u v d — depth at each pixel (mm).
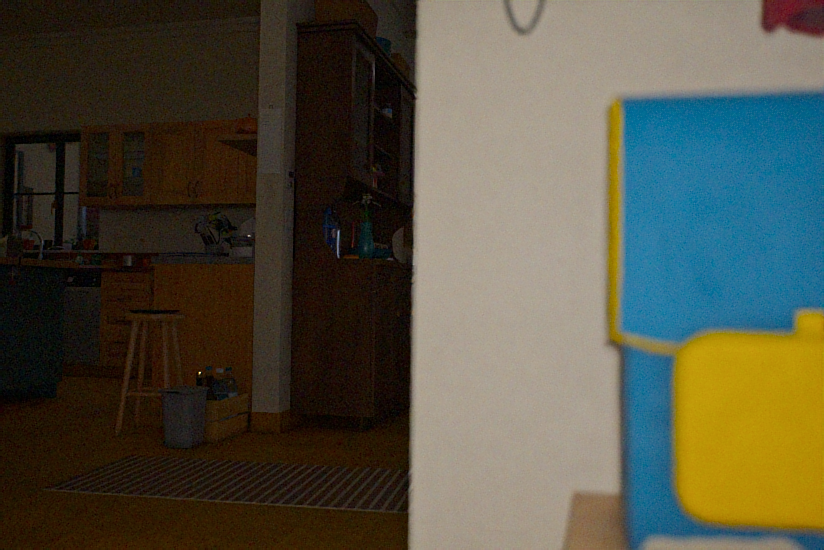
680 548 616
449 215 897
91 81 7204
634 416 627
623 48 858
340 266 4128
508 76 886
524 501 868
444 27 905
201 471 3086
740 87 829
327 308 4137
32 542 2186
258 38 6833
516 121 883
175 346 4046
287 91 4101
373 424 4267
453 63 901
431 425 894
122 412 3849
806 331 579
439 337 895
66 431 3939
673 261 610
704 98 614
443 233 898
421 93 909
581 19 870
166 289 4192
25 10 6679
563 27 874
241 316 4087
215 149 6530
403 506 2623
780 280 592
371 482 2952
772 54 823
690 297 606
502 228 883
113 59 7158
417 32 6477
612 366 851
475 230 890
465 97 897
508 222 881
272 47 4093
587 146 864
